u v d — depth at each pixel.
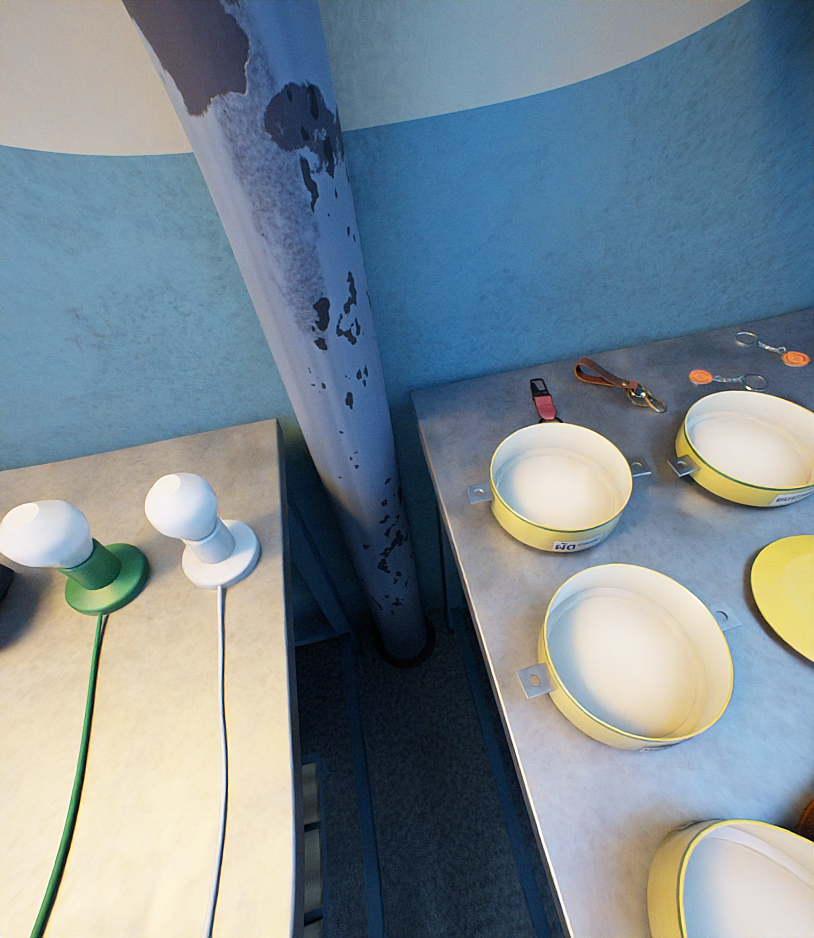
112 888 0.380
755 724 0.403
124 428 0.648
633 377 0.652
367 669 1.238
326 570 0.942
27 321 0.521
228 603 0.501
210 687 0.451
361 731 0.998
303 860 0.390
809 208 0.612
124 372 0.584
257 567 0.523
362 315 0.484
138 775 0.414
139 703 0.448
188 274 0.511
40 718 0.450
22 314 0.515
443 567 0.994
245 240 0.399
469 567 0.504
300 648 1.283
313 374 0.502
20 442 0.634
